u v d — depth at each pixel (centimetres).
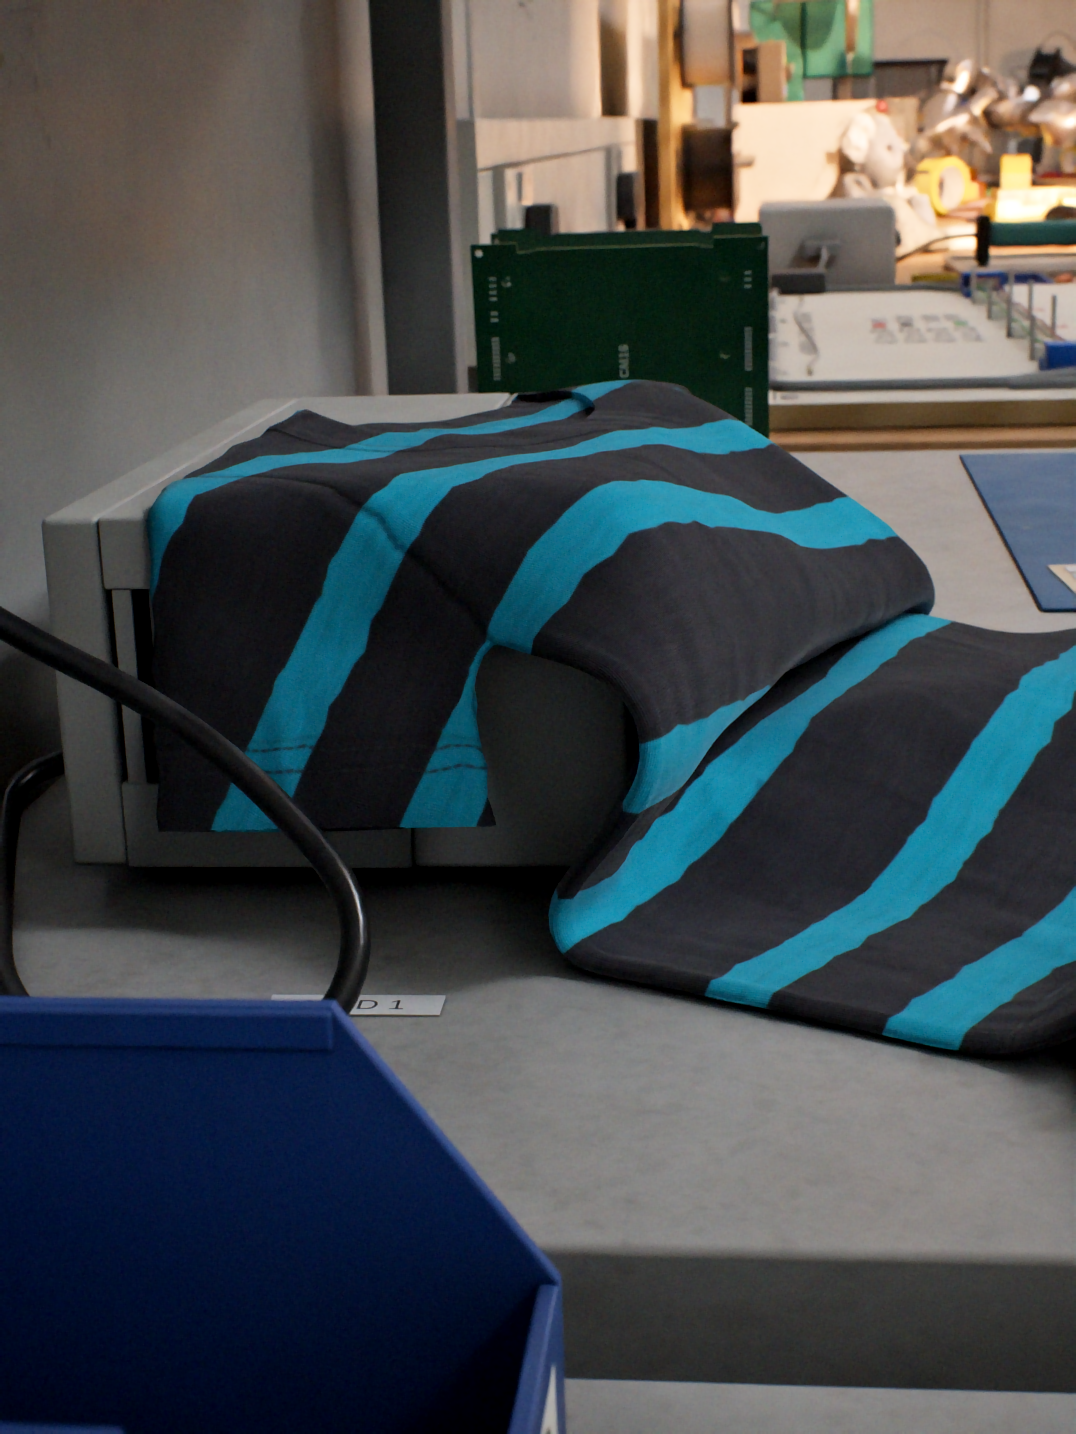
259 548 52.6
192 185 88.0
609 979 49.7
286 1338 30.9
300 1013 29.4
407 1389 30.9
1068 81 420.8
